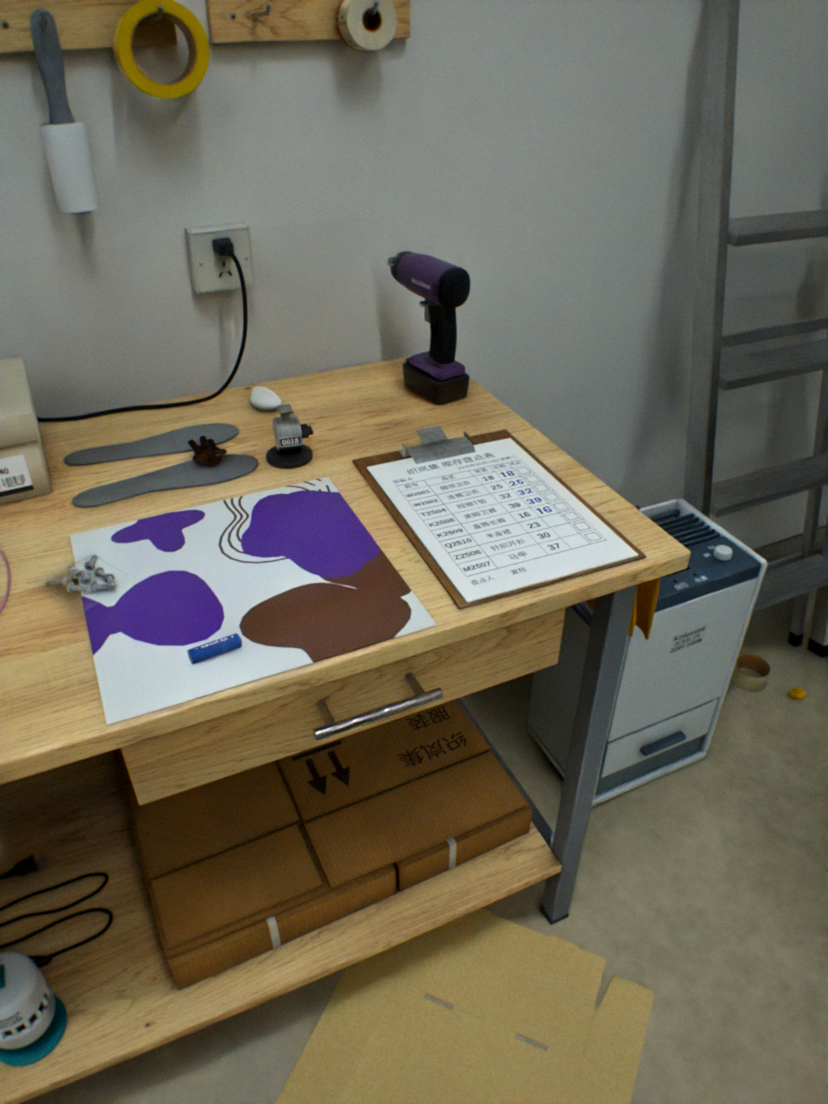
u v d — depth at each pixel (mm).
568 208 1367
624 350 1589
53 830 1309
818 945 1334
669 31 1271
